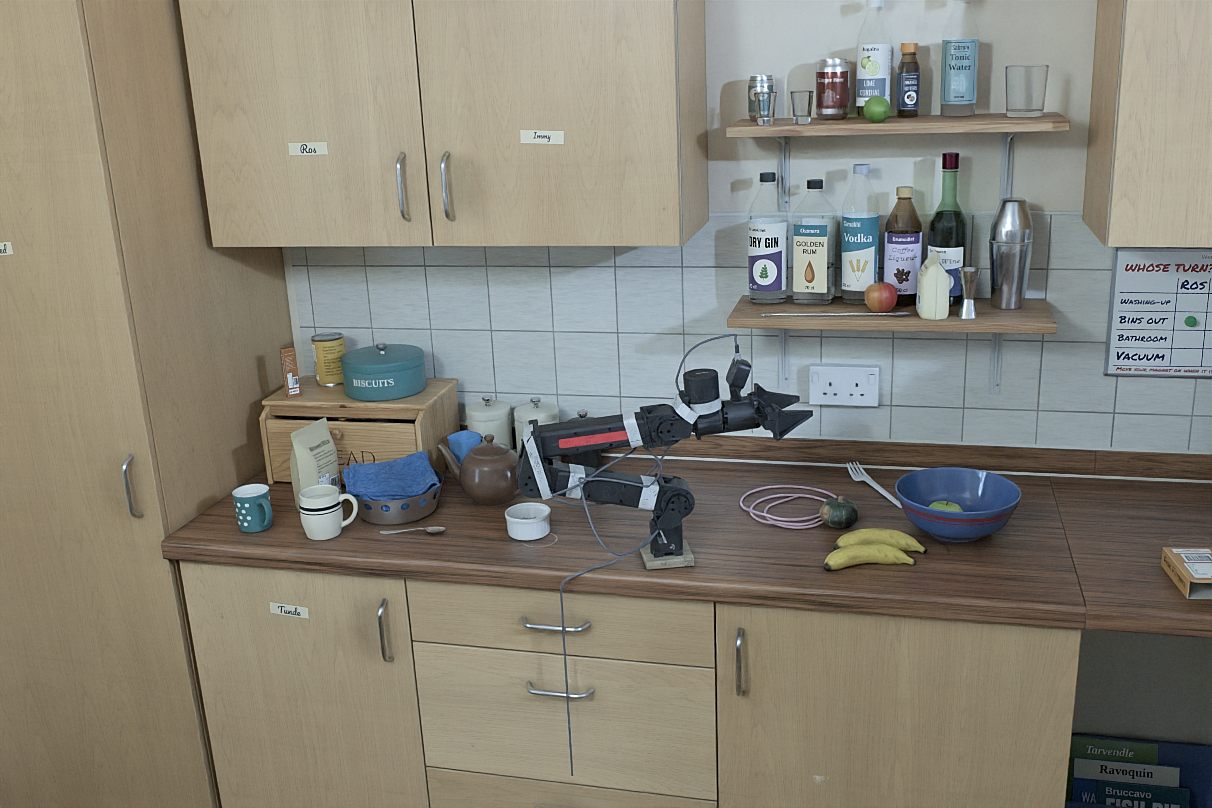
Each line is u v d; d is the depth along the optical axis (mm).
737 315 2341
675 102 2119
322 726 2404
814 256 2354
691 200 2283
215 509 2492
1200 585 1956
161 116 2299
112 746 2574
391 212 2323
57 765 2636
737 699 2140
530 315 2658
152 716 2516
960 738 2052
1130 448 2412
